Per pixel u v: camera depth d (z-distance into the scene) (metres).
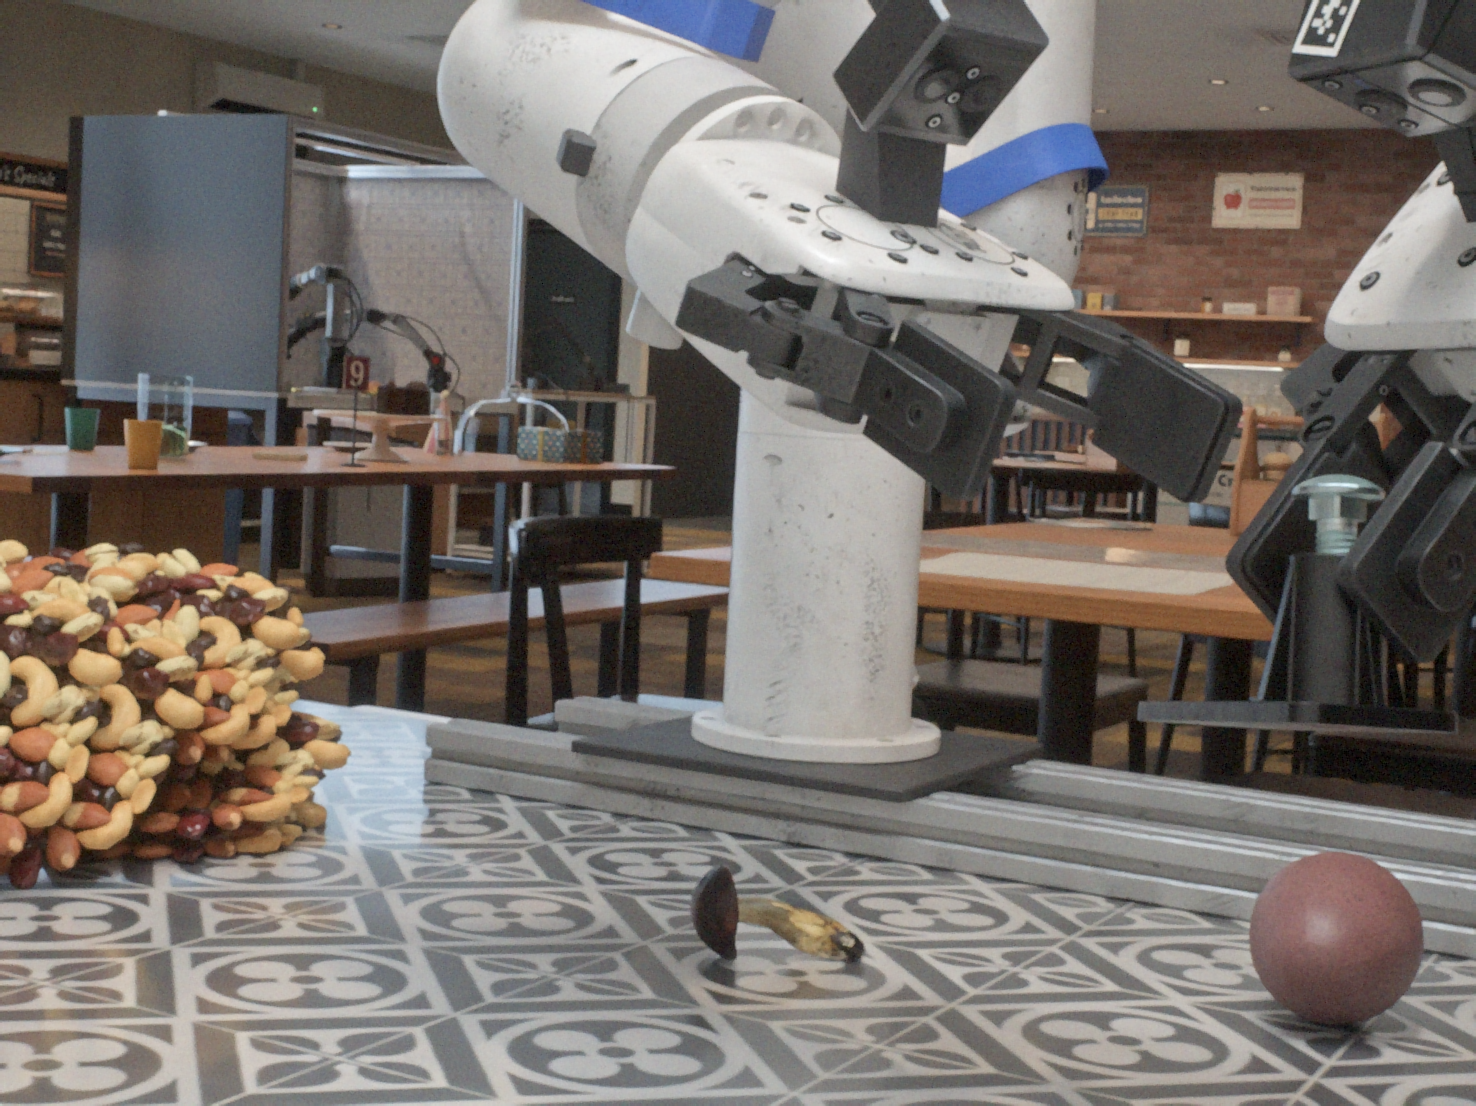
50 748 0.842
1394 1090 0.683
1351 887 0.735
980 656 7.977
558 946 0.802
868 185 0.597
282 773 0.955
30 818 0.827
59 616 0.866
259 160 7.131
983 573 2.692
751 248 0.578
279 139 7.091
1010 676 3.871
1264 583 0.505
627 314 15.133
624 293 15.139
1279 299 14.849
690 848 0.986
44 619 0.862
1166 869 0.922
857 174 0.601
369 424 5.137
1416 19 0.471
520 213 8.414
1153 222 15.463
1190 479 0.576
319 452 5.459
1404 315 0.519
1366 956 0.720
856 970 0.791
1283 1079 0.688
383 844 0.960
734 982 0.766
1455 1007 0.785
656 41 0.675
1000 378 0.516
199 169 7.246
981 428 0.516
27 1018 0.681
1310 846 1.008
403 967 0.763
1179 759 5.944
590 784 1.064
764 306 0.541
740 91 0.647
